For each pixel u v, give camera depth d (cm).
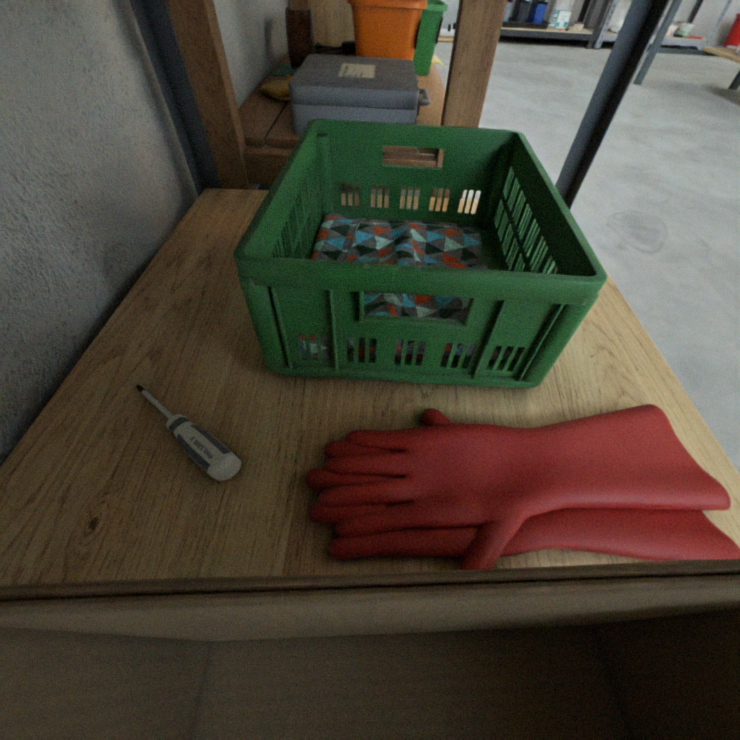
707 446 40.3
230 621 12.5
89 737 14.9
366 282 31.7
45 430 38.4
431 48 119.7
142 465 36.3
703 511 35.6
